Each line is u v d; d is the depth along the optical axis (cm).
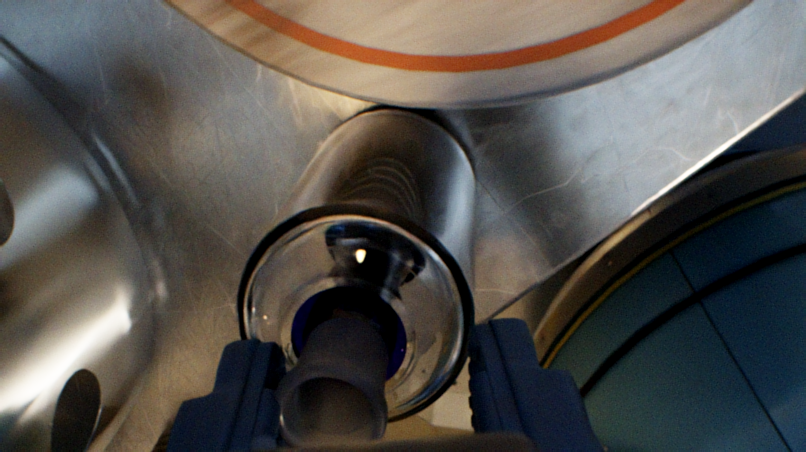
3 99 21.0
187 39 21.3
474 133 21.9
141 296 25.6
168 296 26.3
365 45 16.1
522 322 14.3
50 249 20.6
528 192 22.7
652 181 22.1
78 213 22.1
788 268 47.1
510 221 23.3
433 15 15.7
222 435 11.8
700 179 59.8
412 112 21.7
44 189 21.0
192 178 23.7
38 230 20.3
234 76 21.7
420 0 15.6
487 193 22.9
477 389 12.6
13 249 19.2
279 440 14.0
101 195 23.4
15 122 21.0
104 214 23.4
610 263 58.2
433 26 15.8
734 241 50.4
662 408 49.8
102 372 23.3
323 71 16.4
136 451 30.9
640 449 50.9
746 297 47.8
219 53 21.4
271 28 16.0
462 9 15.6
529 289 24.6
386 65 16.2
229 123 22.5
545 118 21.4
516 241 23.6
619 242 59.5
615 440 52.5
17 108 21.3
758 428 45.7
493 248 23.9
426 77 16.2
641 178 22.1
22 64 22.2
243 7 15.9
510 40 15.7
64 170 22.0
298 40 16.1
